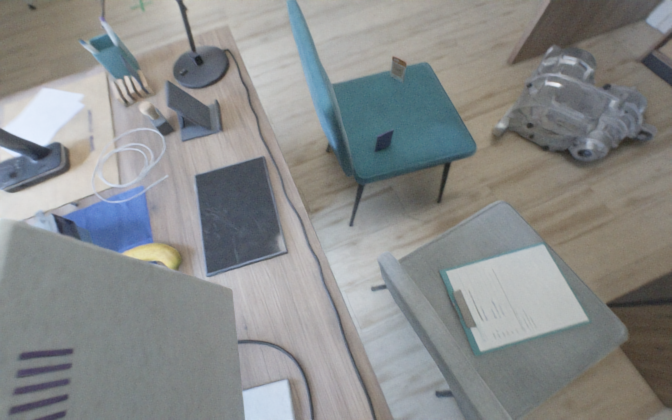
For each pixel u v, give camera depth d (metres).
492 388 0.705
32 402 0.145
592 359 0.723
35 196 0.695
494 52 1.787
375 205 1.427
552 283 0.783
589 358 0.720
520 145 1.507
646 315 0.968
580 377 1.086
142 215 0.656
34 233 0.168
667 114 1.520
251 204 0.638
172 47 0.886
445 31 1.891
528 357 0.723
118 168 0.715
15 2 2.385
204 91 0.801
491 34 1.850
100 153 0.734
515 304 0.768
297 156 1.576
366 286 1.274
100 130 0.766
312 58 0.700
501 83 1.682
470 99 1.651
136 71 0.835
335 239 1.371
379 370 1.140
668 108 1.535
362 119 1.062
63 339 0.169
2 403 0.134
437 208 1.398
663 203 1.331
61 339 0.168
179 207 0.659
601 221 1.317
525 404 0.690
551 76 1.370
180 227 0.638
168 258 0.583
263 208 0.632
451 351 0.429
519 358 0.724
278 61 1.886
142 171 0.700
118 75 0.821
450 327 0.767
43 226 0.559
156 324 0.255
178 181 0.687
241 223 0.621
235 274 0.587
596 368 1.093
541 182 1.415
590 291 0.787
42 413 0.149
